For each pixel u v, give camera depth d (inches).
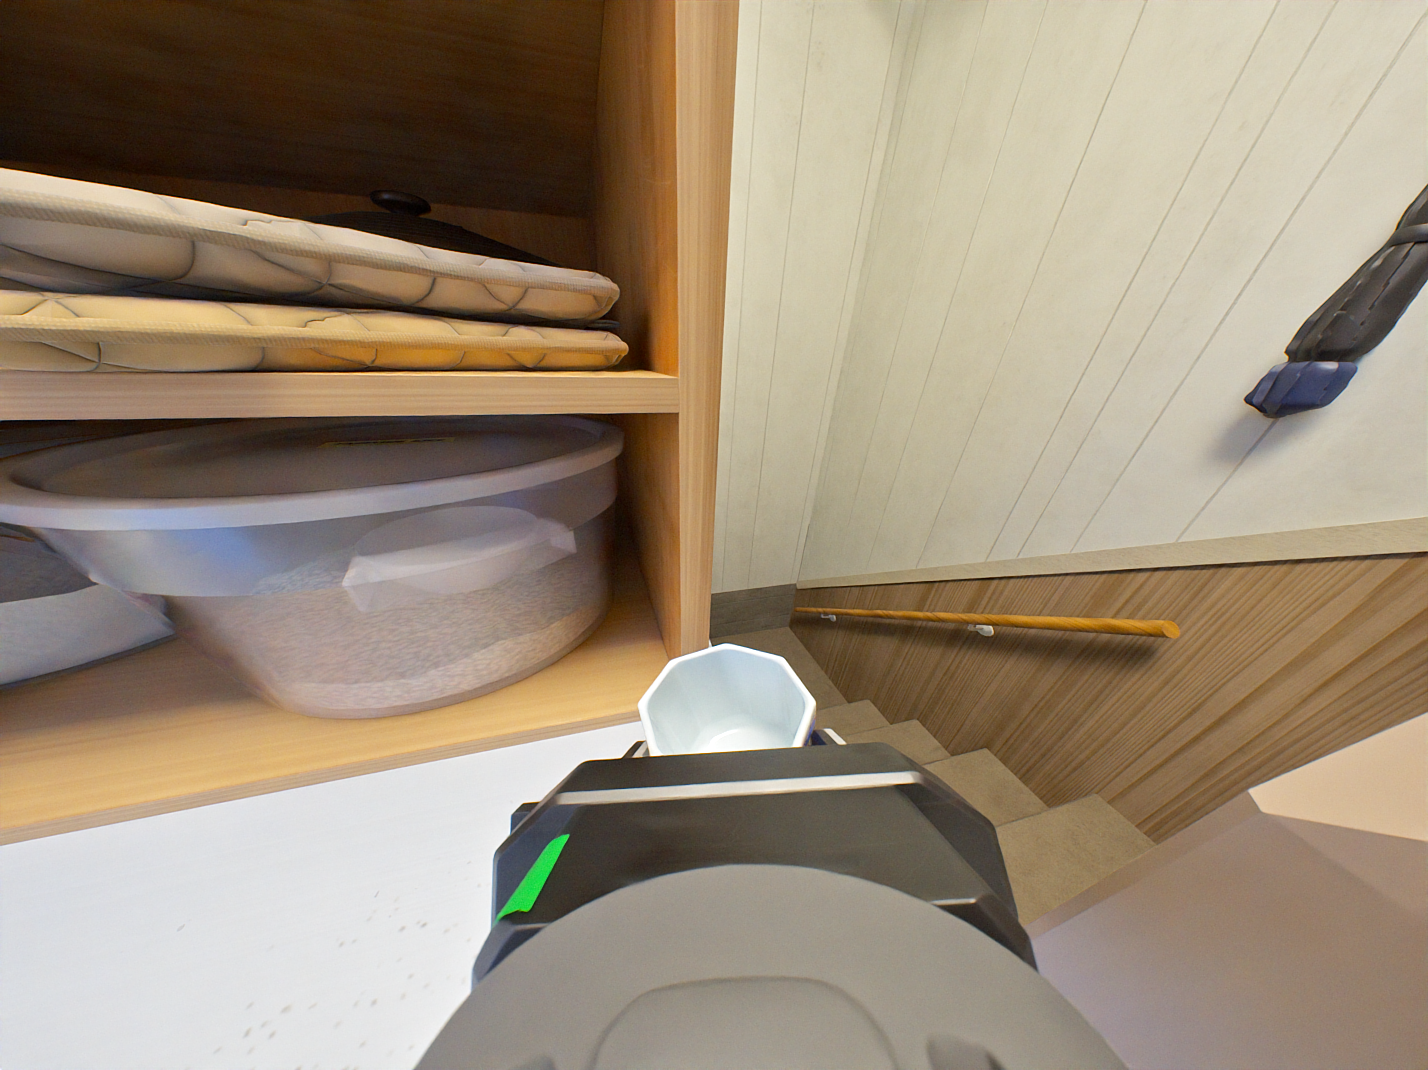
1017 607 43.79
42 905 8.03
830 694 81.53
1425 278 20.02
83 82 12.07
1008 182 38.92
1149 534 32.45
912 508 56.43
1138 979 3.32
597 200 16.10
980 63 39.90
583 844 3.36
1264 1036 2.66
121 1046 6.44
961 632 51.30
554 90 11.94
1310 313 24.03
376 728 11.23
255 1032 6.60
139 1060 6.31
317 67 11.19
